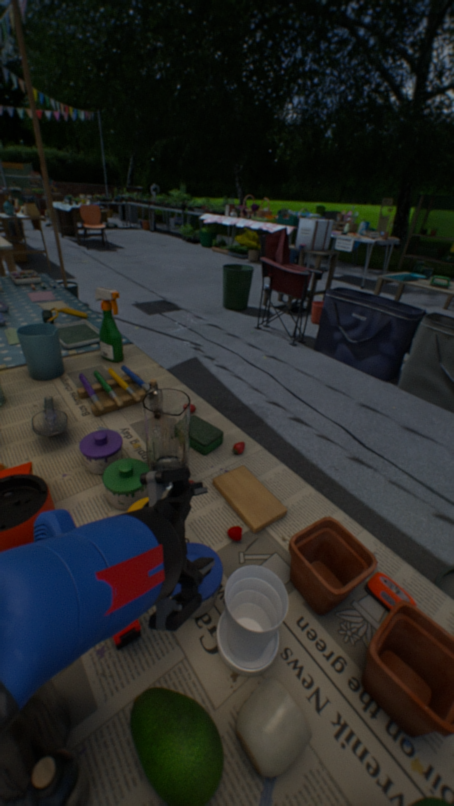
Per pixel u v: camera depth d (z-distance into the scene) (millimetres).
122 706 360
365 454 1829
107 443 640
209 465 682
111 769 321
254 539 542
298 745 310
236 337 3188
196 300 4168
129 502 564
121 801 305
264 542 539
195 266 5986
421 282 2925
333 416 2129
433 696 372
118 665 390
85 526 230
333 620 445
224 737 344
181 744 289
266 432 1948
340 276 5947
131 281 4802
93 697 365
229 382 2431
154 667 391
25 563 169
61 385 915
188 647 410
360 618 449
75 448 703
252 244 6411
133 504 523
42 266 5304
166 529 267
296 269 2855
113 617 198
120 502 563
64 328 1240
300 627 436
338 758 336
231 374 2539
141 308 3771
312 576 416
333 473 1689
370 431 2013
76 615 171
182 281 4973
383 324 2446
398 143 6657
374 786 321
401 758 338
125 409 835
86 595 180
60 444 711
